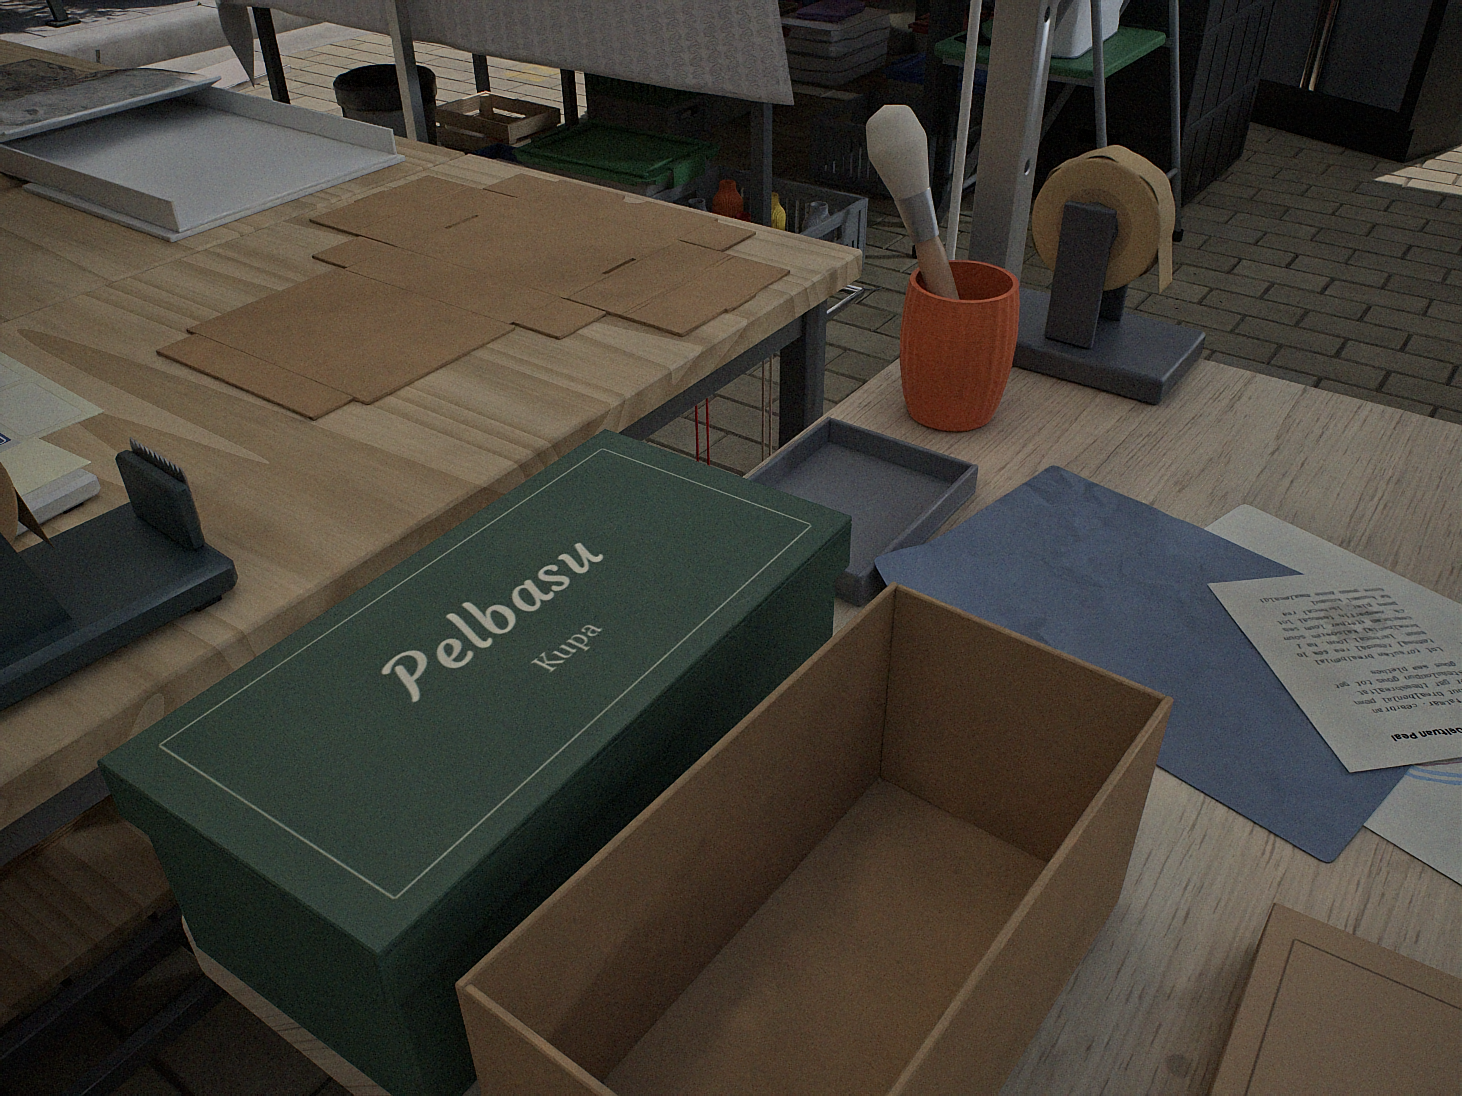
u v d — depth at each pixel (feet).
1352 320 8.181
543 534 1.369
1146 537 1.817
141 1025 3.956
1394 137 10.740
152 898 3.637
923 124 9.142
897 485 1.932
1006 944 0.906
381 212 2.963
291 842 1.007
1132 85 9.223
